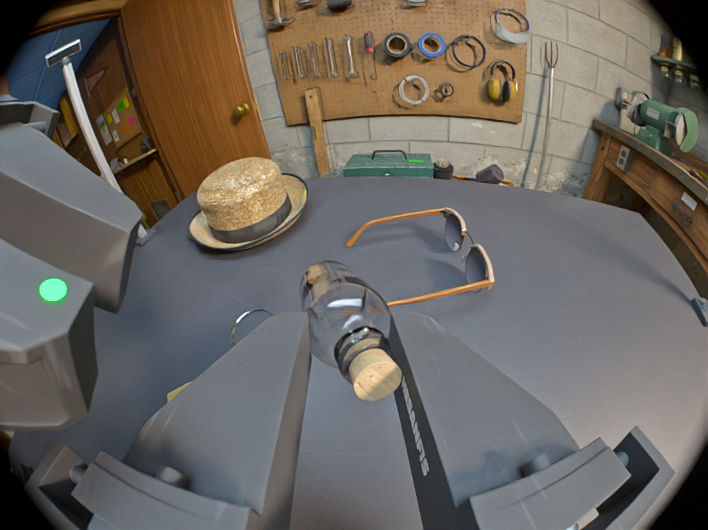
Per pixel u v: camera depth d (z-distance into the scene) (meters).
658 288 0.172
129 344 0.246
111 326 0.275
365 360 0.067
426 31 0.670
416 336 0.075
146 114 1.010
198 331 0.257
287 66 0.893
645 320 0.154
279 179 0.388
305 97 1.006
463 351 0.066
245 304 0.282
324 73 0.902
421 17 0.626
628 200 0.820
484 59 0.659
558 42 0.493
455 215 0.282
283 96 1.014
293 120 1.107
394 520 0.107
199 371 0.216
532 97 0.740
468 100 0.848
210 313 0.277
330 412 0.180
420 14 0.617
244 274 0.325
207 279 0.328
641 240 0.249
